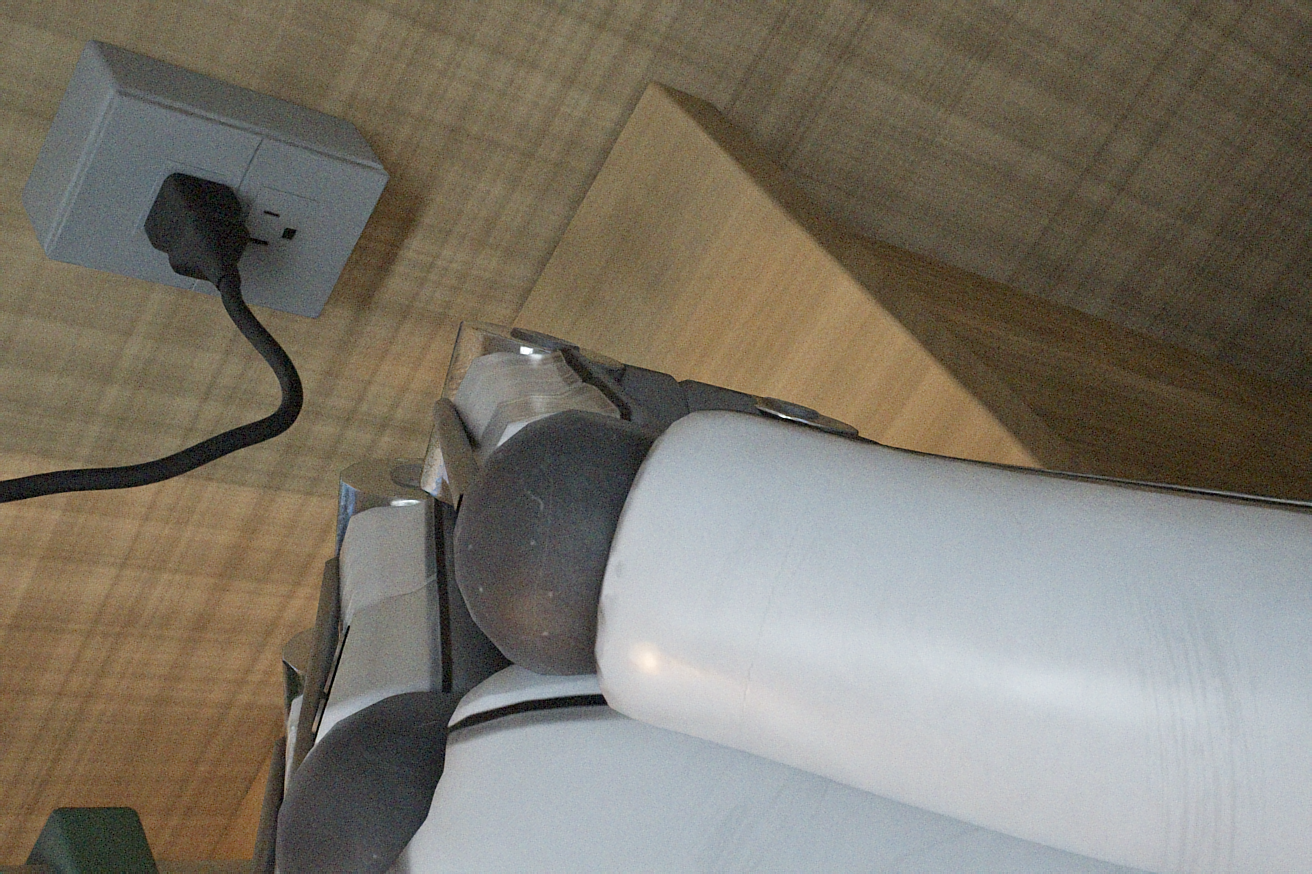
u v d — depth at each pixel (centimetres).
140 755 85.4
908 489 9.1
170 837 90.4
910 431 60.2
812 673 8.8
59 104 62.2
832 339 63.8
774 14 76.2
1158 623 8.4
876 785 8.9
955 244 92.3
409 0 66.7
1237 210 103.6
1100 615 8.5
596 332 74.4
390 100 69.1
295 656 16.7
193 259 59.3
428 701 10.6
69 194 60.2
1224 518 8.9
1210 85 94.8
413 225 73.5
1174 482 101.0
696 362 69.2
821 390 63.8
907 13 80.2
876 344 62.1
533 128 73.5
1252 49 94.7
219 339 72.2
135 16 61.6
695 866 8.9
